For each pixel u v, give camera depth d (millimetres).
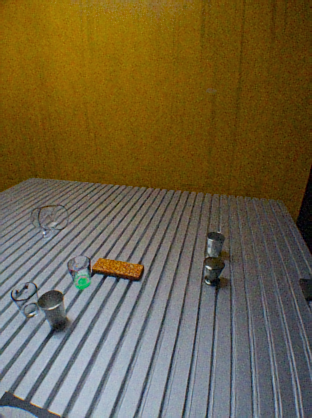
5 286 500
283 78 781
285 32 714
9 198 939
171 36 809
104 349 379
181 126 946
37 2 845
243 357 365
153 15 790
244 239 677
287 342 395
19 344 377
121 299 485
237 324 424
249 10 712
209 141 945
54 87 999
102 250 628
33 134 1131
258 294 489
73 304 479
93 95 976
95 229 724
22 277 537
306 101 793
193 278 534
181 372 346
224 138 926
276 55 754
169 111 932
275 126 859
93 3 811
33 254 613
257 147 909
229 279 531
